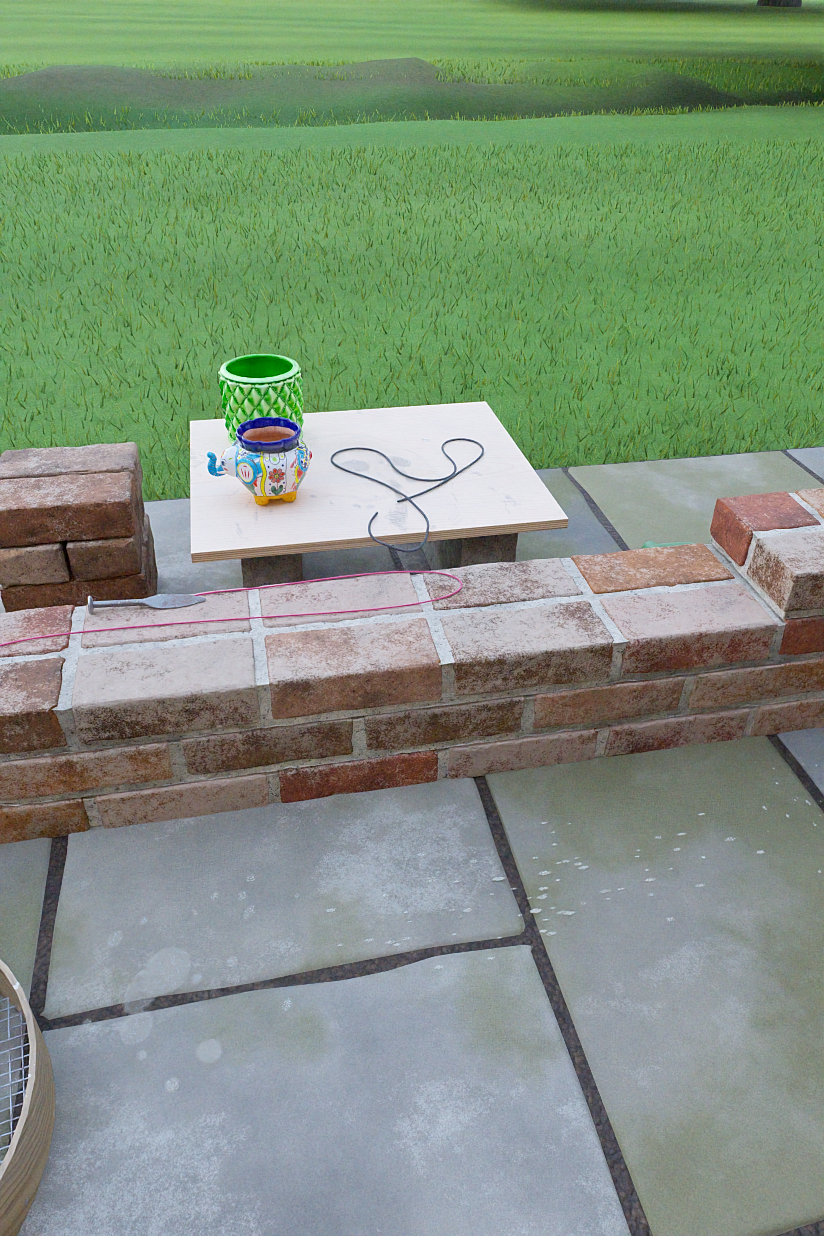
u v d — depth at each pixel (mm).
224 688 1097
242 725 1142
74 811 1159
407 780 1254
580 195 4887
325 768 1209
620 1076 928
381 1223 816
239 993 1004
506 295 3162
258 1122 886
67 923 1069
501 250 3864
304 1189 838
